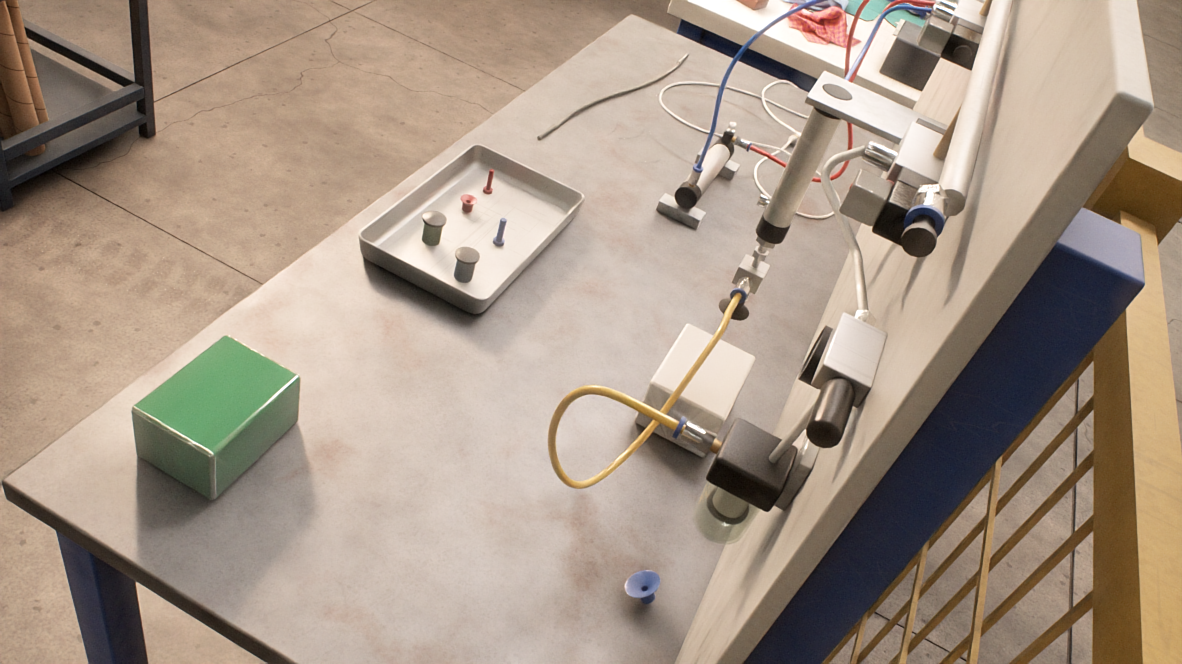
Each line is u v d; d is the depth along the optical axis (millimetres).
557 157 1231
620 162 1263
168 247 2070
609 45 1528
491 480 814
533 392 905
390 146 2583
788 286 1148
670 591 776
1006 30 660
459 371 900
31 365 1745
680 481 869
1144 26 5634
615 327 1007
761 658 508
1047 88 381
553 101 1341
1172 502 390
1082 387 2584
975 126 460
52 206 2071
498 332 955
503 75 3051
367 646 674
